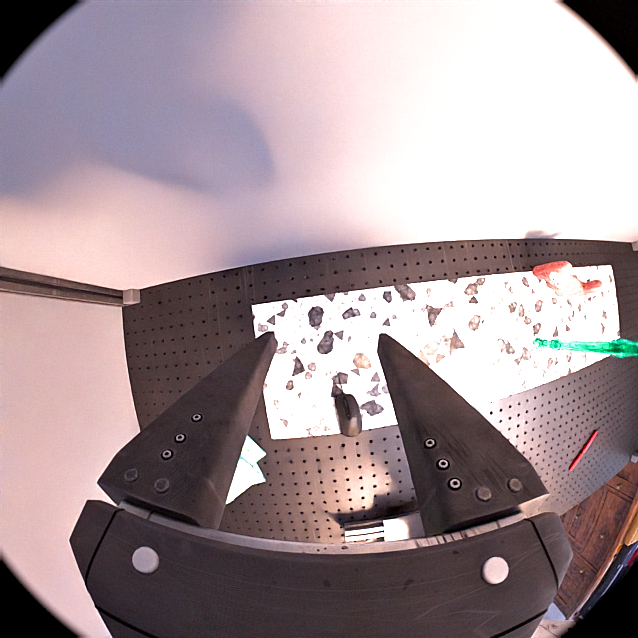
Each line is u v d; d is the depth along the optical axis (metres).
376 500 0.418
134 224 0.210
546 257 0.420
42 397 0.226
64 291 0.279
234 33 0.062
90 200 0.145
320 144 0.158
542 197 0.234
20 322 0.204
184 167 0.153
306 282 0.440
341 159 0.180
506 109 0.107
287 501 0.425
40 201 0.112
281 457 0.430
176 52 0.062
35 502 0.147
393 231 0.364
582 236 0.390
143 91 0.077
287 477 0.428
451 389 0.090
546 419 0.405
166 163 0.142
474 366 0.419
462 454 0.060
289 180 0.202
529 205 0.263
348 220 0.309
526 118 0.110
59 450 0.230
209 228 0.268
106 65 0.051
